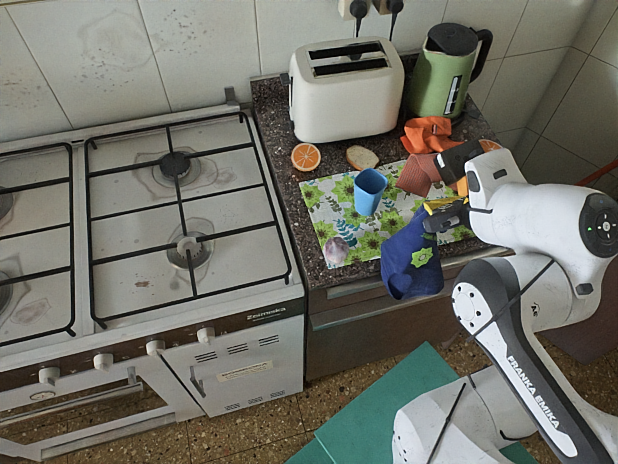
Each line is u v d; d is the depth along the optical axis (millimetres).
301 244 1046
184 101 1255
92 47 1064
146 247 1084
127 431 1472
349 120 1142
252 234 1110
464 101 1217
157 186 1178
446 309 1445
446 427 660
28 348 952
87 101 1174
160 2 1024
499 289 526
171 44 1111
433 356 1111
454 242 1059
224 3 1065
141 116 1256
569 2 1343
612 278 1474
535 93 1636
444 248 1050
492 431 666
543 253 573
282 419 1702
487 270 543
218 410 1629
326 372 1655
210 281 1042
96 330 975
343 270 1014
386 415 1037
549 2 1323
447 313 1481
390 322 1399
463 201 699
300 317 1145
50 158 1218
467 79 1148
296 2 1112
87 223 1070
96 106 1193
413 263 932
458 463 642
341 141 1198
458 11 1262
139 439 1655
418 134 1172
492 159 638
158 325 977
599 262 521
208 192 1172
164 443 1650
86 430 1404
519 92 1608
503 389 691
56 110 1171
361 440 1009
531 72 1542
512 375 527
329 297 1034
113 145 1247
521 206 574
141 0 1009
